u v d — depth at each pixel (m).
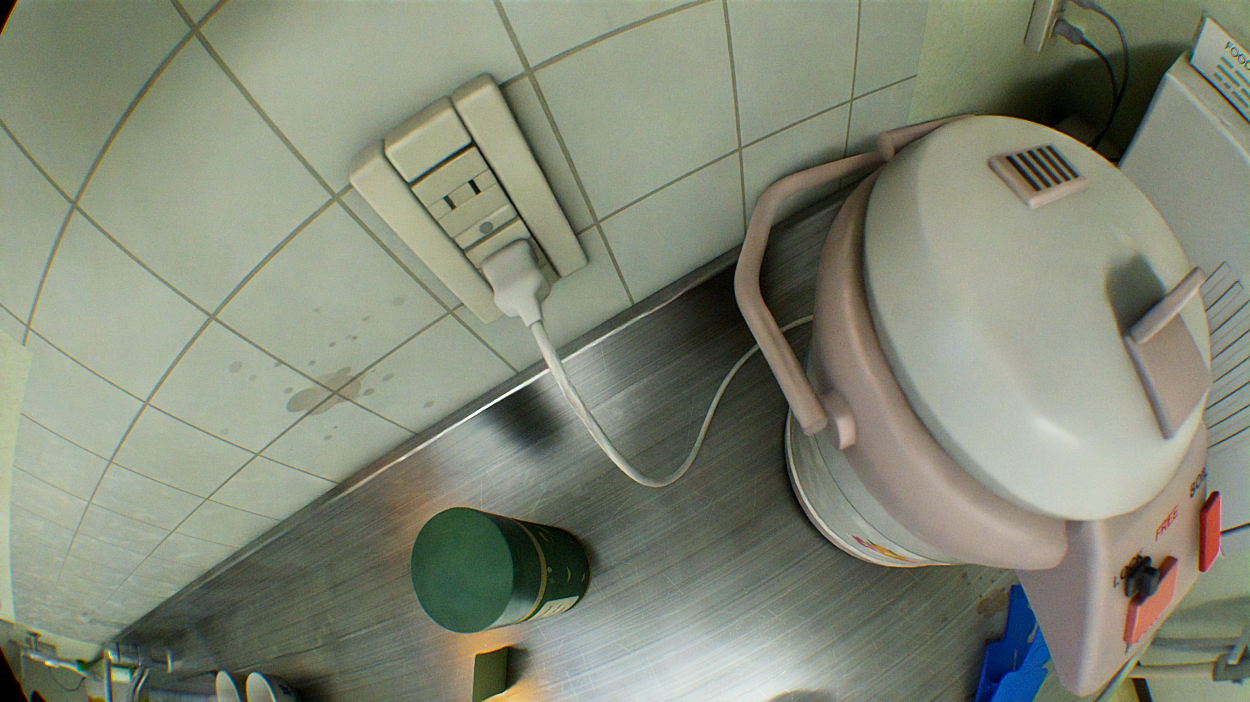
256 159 0.119
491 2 0.127
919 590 0.258
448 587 0.211
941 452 0.112
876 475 0.132
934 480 0.110
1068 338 0.082
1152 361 0.066
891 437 0.121
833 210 0.329
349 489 0.304
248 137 0.110
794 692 0.246
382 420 0.279
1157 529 0.065
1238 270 0.080
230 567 0.293
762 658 0.265
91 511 0.139
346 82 0.121
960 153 0.118
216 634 0.341
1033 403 0.082
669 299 0.319
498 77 0.154
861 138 0.291
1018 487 0.087
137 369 0.129
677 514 0.333
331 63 0.112
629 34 0.163
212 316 0.149
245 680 0.278
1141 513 0.067
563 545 0.294
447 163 0.156
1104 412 0.071
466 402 0.314
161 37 0.058
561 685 0.282
